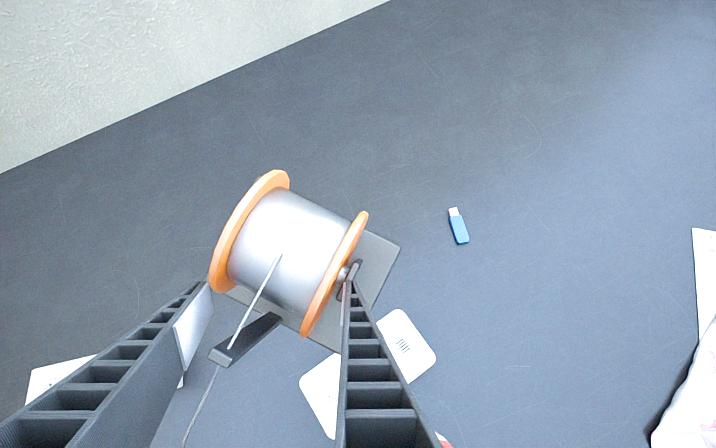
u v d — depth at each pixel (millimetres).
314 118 634
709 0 697
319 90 659
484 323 484
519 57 665
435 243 532
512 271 510
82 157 627
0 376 490
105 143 637
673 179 552
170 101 667
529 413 440
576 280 500
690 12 687
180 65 771
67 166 621
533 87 636
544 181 563
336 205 565
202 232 559
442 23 710
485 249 524
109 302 522
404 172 582
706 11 686
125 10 645
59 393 93
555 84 636
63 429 86
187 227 563
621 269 503
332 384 423
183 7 689
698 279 491
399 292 506
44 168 622
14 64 622
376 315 495
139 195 591
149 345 108
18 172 622
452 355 470
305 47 704
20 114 685
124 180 604
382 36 704
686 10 690
